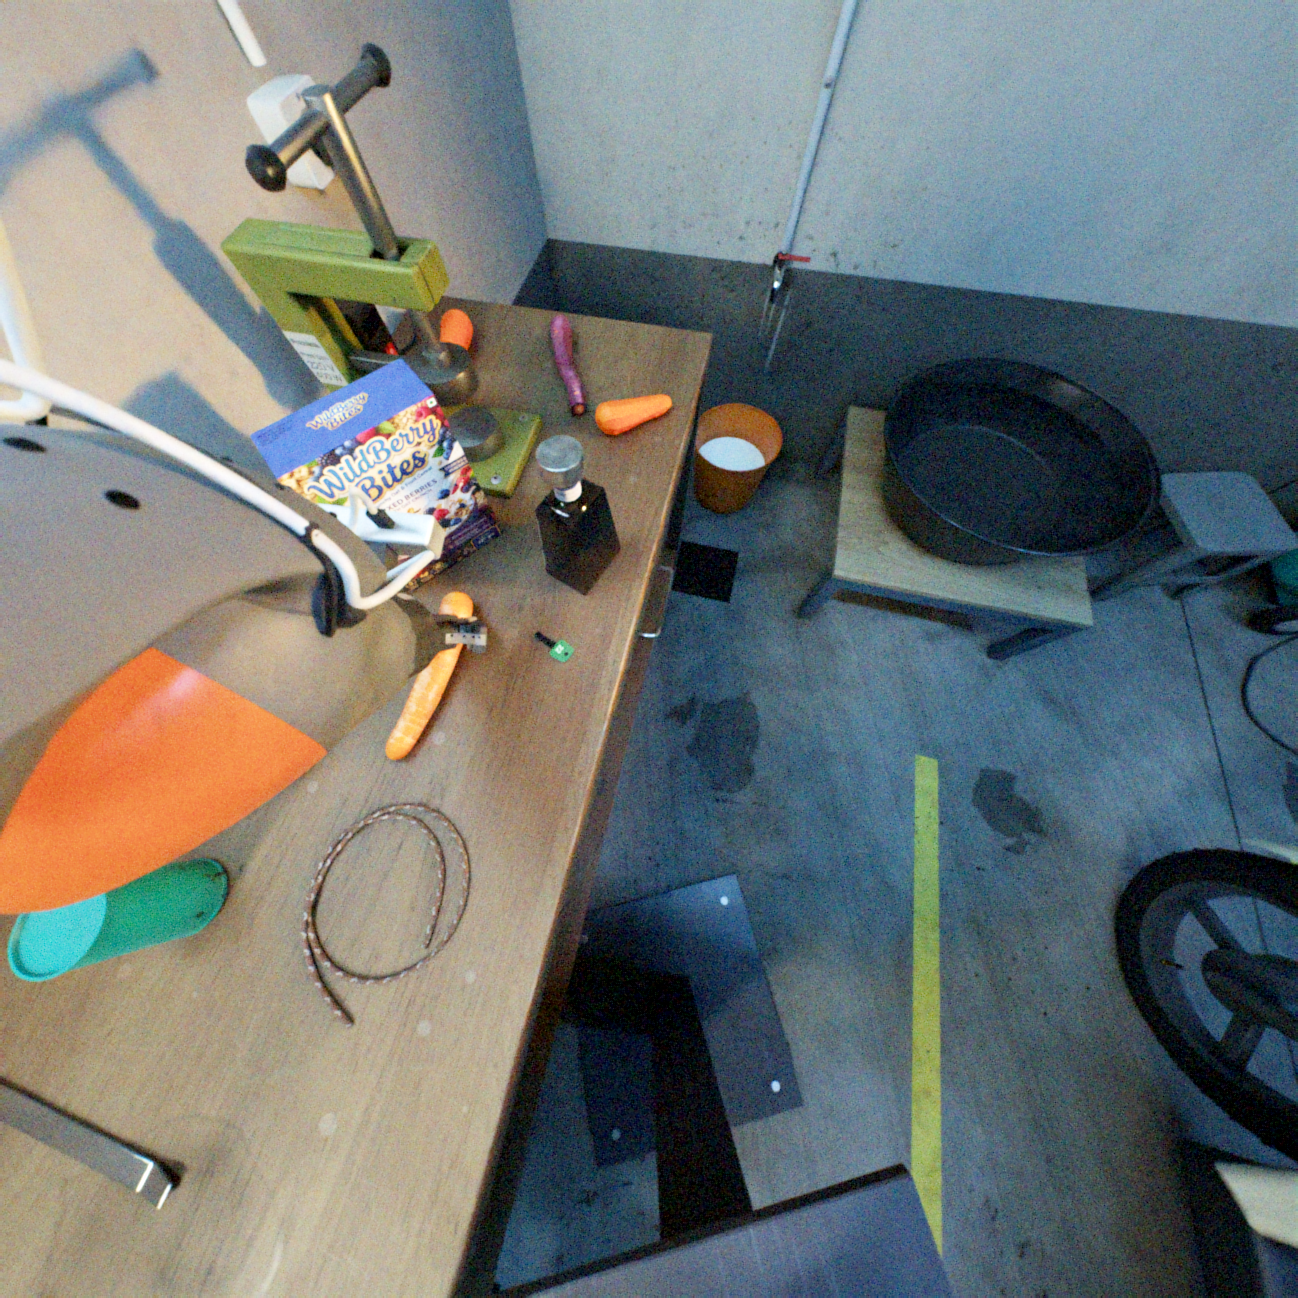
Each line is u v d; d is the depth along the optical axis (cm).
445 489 43.3
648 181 97.2
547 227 110.4
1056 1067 93.7
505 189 90.6
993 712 122.6
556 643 48.1
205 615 14.1
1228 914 103.2
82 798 12.3
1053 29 68.3
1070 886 106.2
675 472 57.3
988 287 99.3
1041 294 98.1
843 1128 91.0
